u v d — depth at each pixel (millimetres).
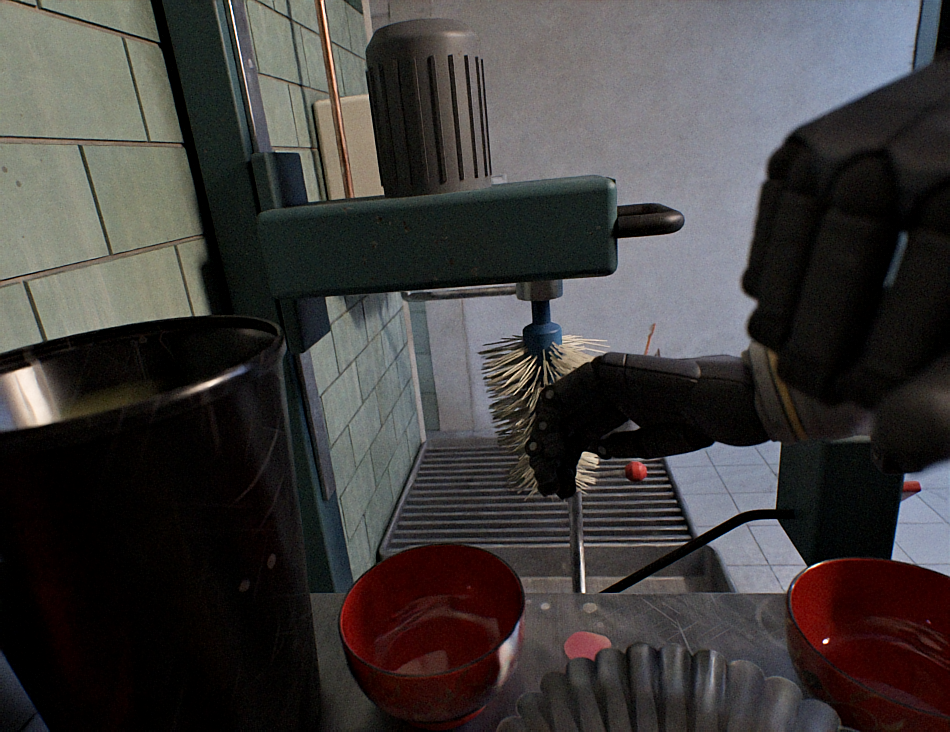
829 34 2190
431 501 1463
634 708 356
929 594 375
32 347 365
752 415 315
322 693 417
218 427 275
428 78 589
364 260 643
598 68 2312
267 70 881
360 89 1338
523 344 722
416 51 581
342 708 403
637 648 358
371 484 1268
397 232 629
